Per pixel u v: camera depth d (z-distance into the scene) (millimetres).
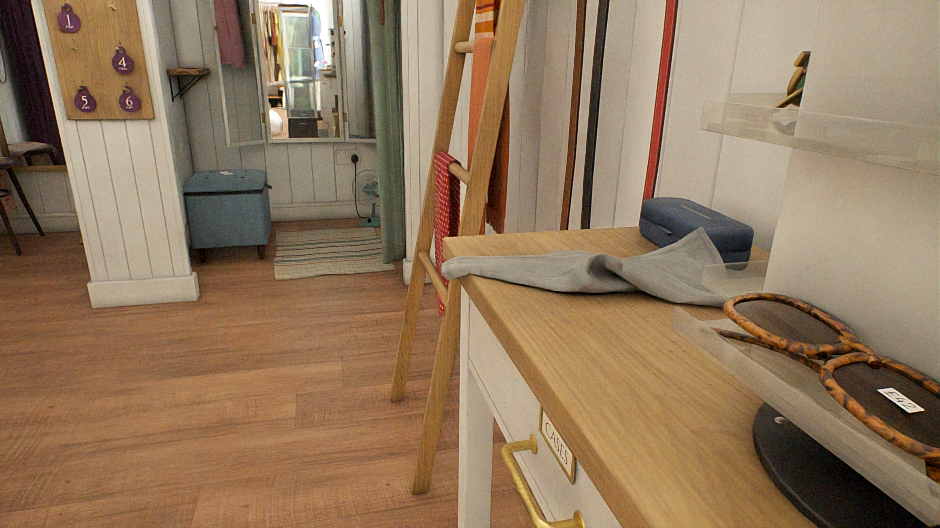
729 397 412
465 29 1518
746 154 783
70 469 1532
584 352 472
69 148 2279
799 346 274
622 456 349
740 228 645
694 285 605
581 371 443
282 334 2286
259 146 3654
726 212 829
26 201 3327
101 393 1873
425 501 1443
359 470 1547
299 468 1550
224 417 1761
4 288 2679
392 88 2608
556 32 1351
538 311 546
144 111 2287
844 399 240
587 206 1118
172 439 1657
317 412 1794
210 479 1505
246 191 2959
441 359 1361
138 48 2213
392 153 2701
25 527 1344
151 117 2300
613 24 1098
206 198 2920
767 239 757
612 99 1121
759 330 285
